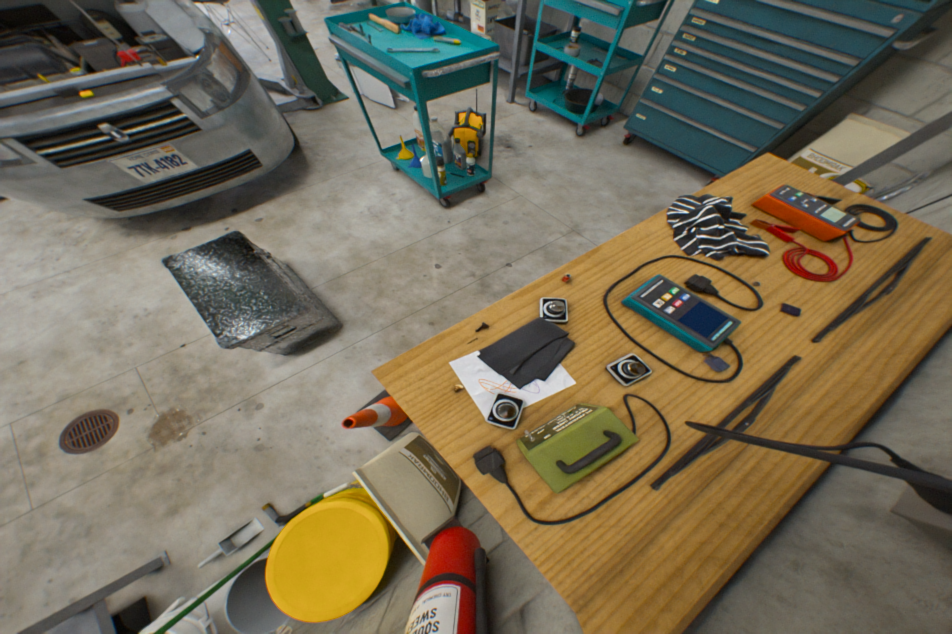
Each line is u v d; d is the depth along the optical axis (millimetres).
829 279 596
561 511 402
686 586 307
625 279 587
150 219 1782
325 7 3348
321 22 3156
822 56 1240
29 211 1797
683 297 526
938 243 647
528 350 492
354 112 2360
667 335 531
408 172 1782
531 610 419
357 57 1180
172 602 980
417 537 673
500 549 609
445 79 1139
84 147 1182
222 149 1415
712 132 1697
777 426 445
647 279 588
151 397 1290
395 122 2304
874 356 463
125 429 1228
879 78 1418
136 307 1498
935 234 660
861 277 599
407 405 465
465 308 1528
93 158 1216
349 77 1422
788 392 485
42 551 1037
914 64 1326
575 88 2311
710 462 434
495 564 571
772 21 1269
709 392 483
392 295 1557
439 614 373
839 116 1593
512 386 482
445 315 1506
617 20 1528
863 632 221
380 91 2308
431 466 967
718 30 1403
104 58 1288
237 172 1570
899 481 299
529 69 2098
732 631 266
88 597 838
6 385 1304
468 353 508
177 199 1521
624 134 2280
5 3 1233
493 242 1742
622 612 321
